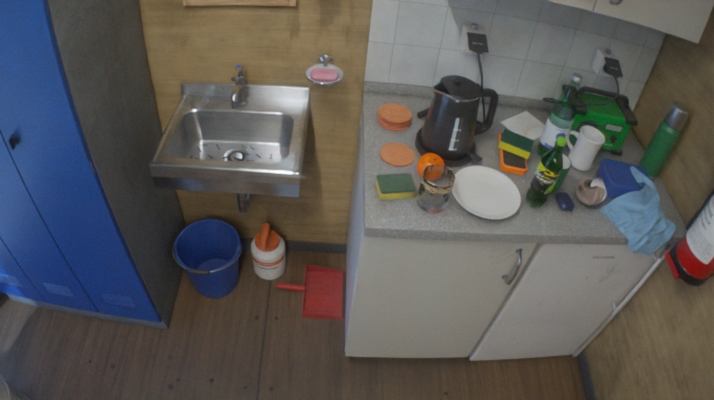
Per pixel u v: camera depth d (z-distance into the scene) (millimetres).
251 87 1537
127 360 1679
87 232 1320
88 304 1659
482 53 1307
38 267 1487
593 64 1434
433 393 1728
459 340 1632
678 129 1224
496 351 1737
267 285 2030
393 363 1815
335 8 1352
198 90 1539
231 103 1426
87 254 1406
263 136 1568
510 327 1591
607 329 1660
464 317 1507
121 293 1575
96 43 1063
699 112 1187
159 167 1300
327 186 1892
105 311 1690
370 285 1359
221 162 1325
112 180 1263
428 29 1389
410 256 1259
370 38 1415
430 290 1382
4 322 1667
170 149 1375
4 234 1349
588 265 1327
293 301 1986
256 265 1997
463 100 1191
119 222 1327
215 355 1760
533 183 1186
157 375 1657
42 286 1588
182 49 1436
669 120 1232
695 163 1212
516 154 1349
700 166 1186
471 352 1781
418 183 1262
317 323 1920
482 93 1249
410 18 1364
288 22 1384
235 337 1831
